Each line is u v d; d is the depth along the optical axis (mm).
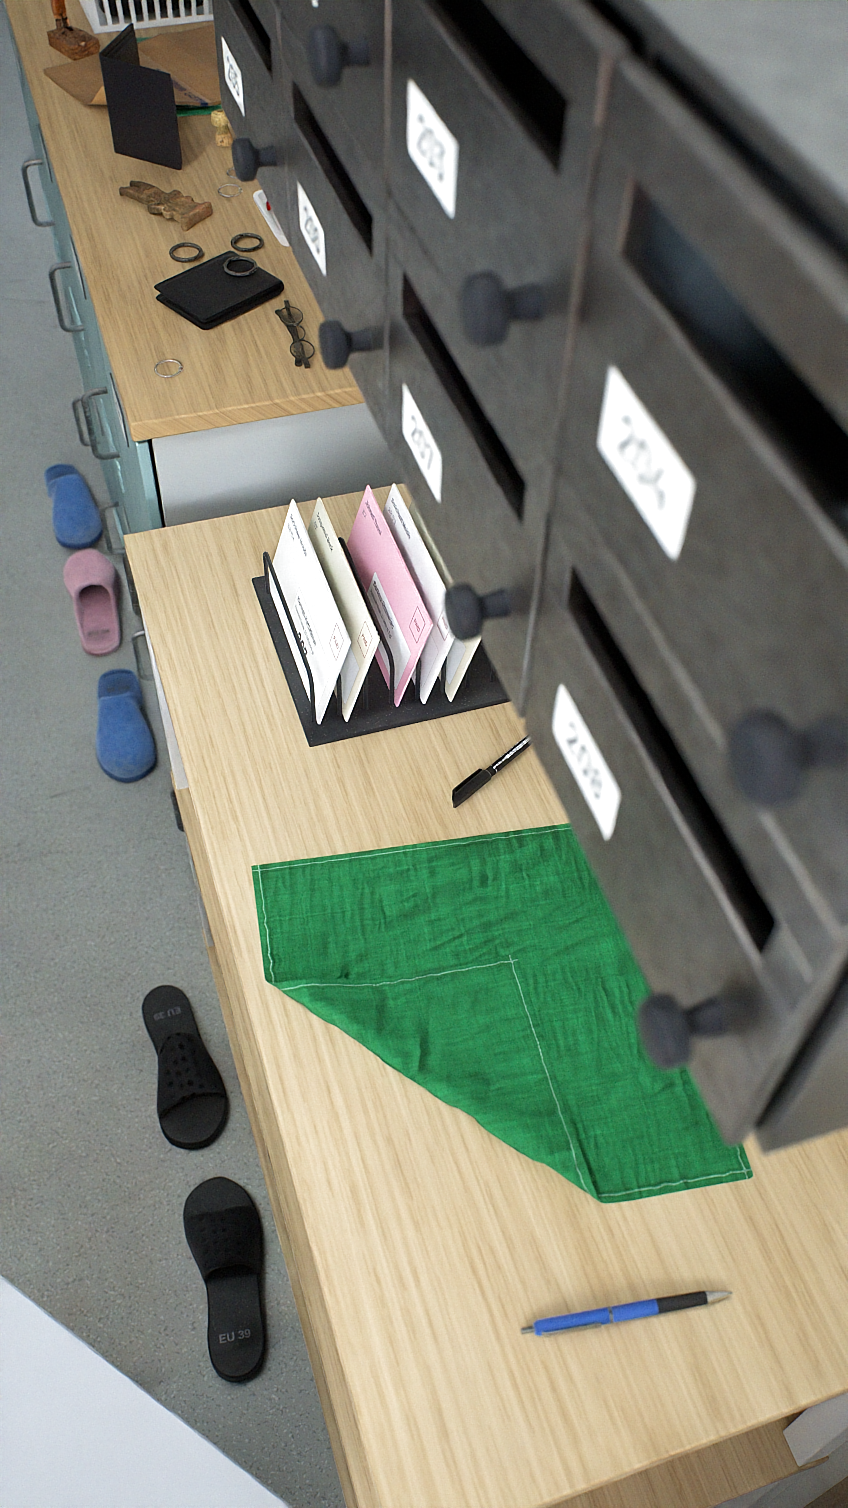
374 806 1093
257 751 1127
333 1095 928
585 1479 778
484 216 496
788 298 311
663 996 446
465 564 627
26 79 1876
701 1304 839
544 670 549
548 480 494
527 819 1090
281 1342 1647
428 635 1098
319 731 1136
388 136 595
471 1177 893
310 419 1334
